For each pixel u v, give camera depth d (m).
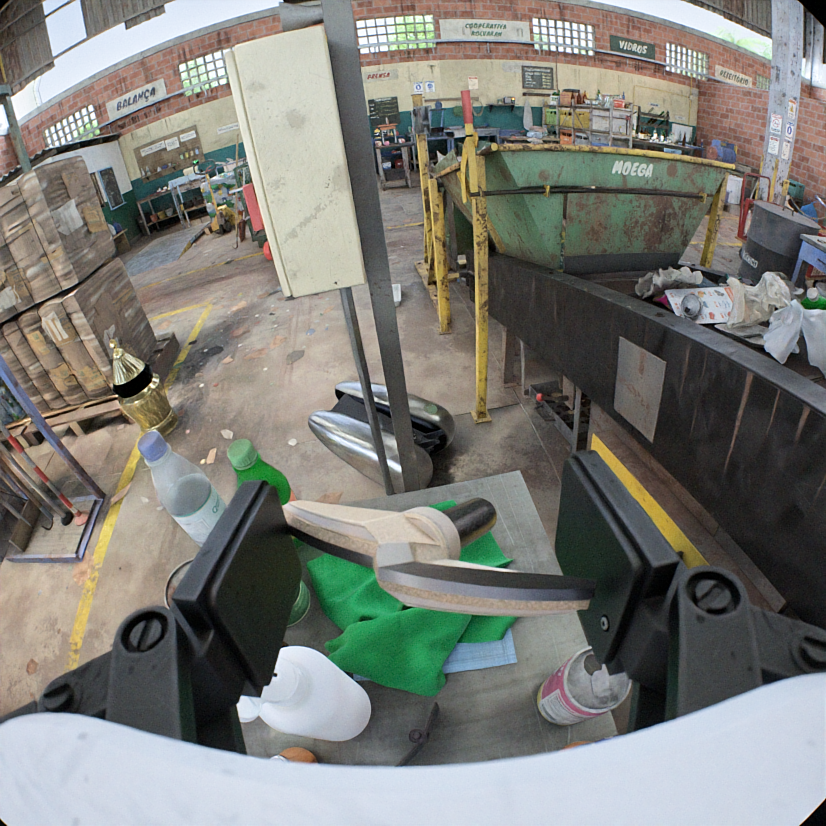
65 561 1.413
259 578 0.074
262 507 0.082
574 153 1.052
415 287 2.991
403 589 0.073
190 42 5.108
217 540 0.068
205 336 2.865
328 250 0.626
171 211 7.116
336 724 0.247
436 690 0.343
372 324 2.629
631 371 0.856
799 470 0.405
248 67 0.408
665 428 0.761
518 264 1.515
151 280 4.405
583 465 0.079
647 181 1.118
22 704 0.874
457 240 2.539
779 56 2.741
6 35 3.376
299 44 0.399
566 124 5.872
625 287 1.159
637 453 0.946
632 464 0.918
